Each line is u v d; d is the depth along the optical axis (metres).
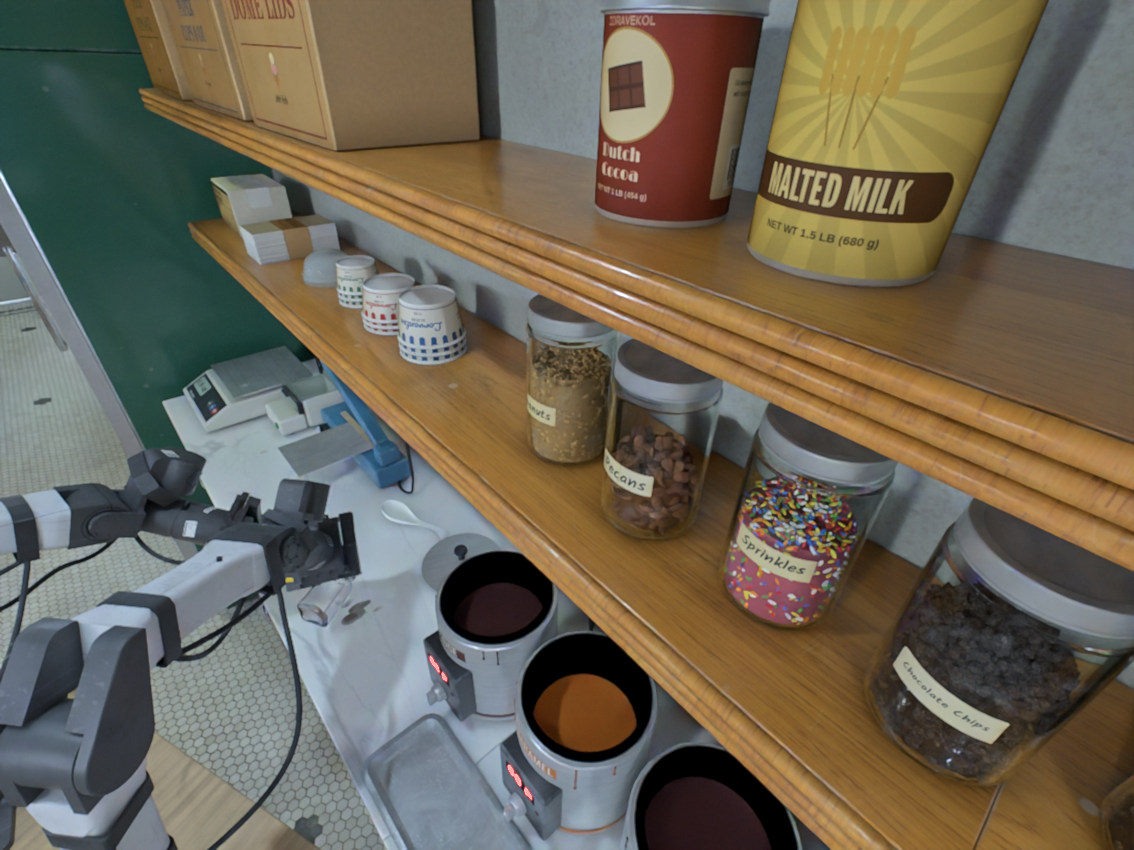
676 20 0.312
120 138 1.267
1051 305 0.275
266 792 0.568
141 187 1.328
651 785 0.588
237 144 0.789
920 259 0.284
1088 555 0.283
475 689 0.773
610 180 0.378
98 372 1.436
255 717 1.719
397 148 0.629
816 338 0.237
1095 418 0.188
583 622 0.972
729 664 0.413
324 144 0.605
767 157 0.305
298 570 0.751
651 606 0.454
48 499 0.678
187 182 1.382
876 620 0.449
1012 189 0.359
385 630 0.947
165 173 1.346
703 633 0.434
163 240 1.401
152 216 1.366
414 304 0.746
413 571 1.055
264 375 1.500
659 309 0.296
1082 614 0.259
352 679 0.873
